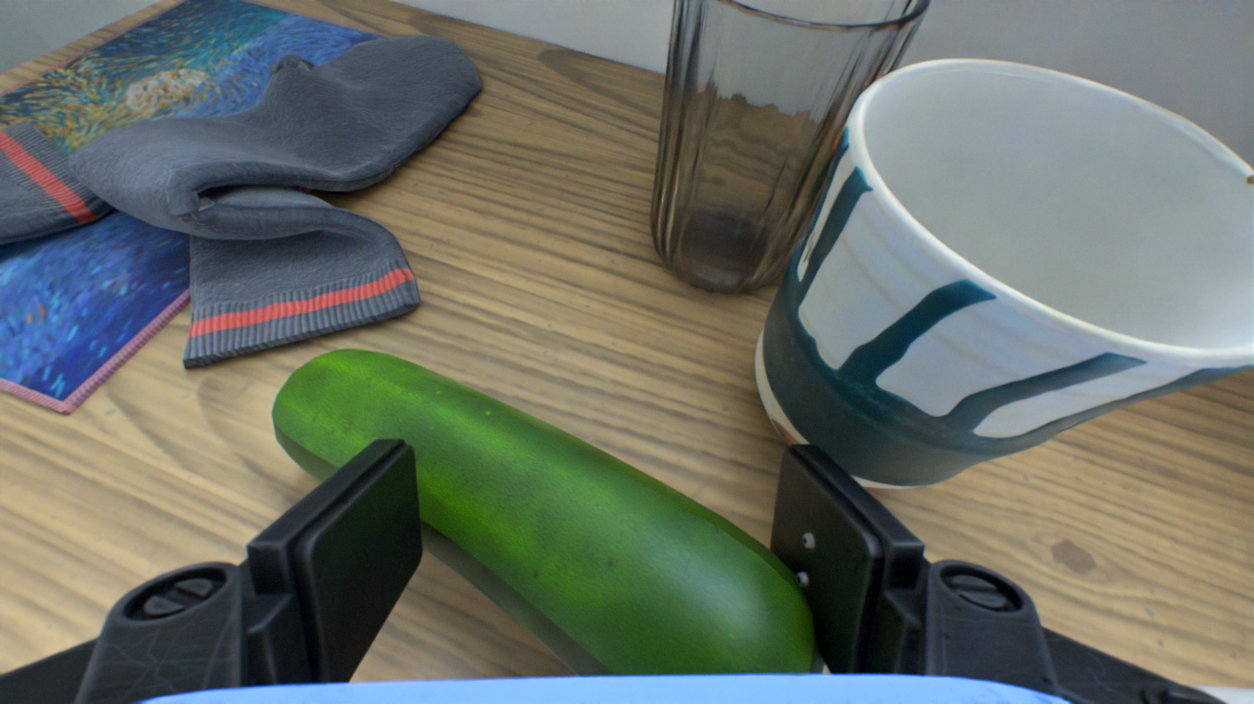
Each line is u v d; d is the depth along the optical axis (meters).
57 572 0.128
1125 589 0.143
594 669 0.089
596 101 0.259
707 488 0.151
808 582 0.091
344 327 0.168
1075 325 0.064
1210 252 0.091
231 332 0.160
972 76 0.104
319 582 0.068
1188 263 0.093
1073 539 0.150
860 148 0.082
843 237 0.088
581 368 0.171
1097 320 0.108
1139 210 0.102
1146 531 0.152
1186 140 0.094
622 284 0.192
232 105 0.233
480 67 0.269
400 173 0.219
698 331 0.182
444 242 0.198
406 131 0.222
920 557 0.069
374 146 0.214
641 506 0.099
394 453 0.094
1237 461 0.168
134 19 0.273
